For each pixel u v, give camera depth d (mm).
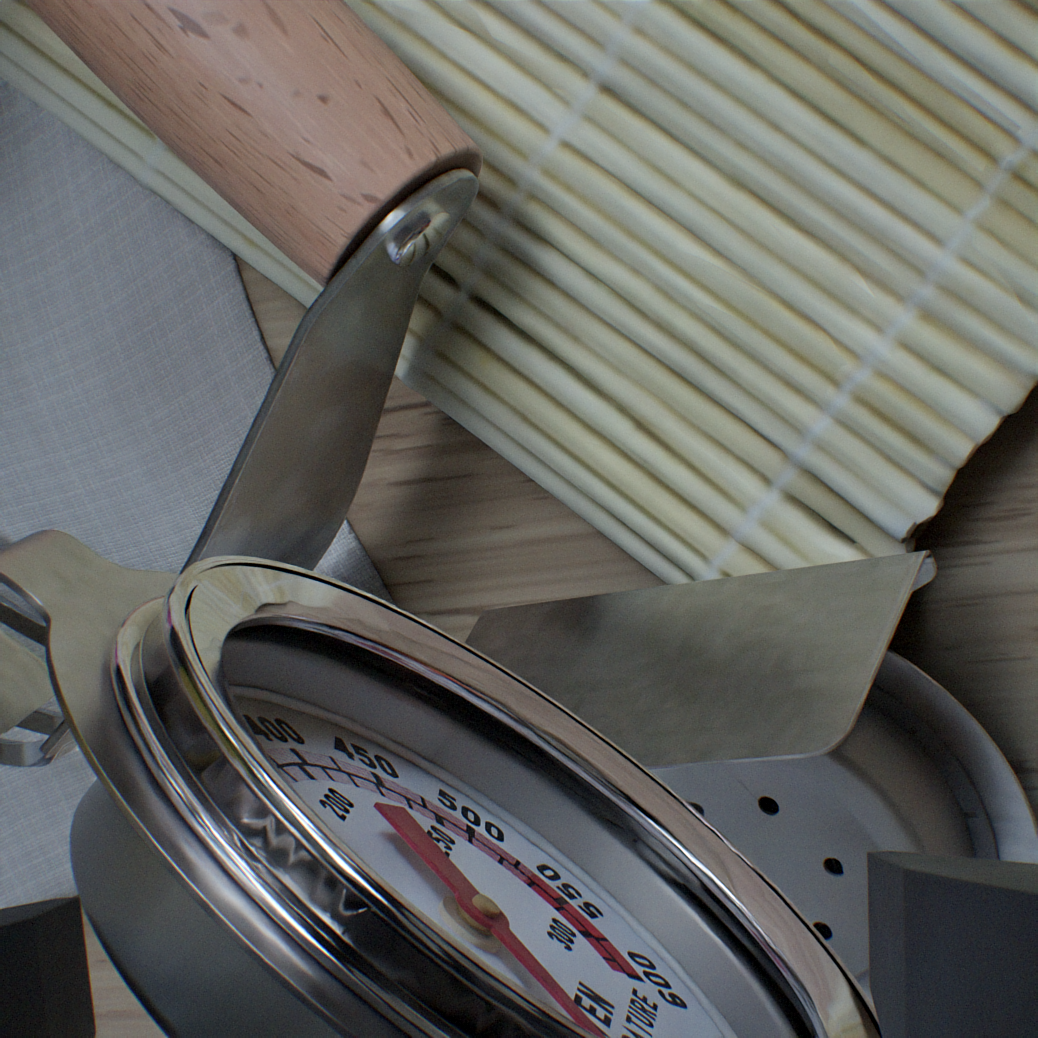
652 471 344
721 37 323
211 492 395
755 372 331
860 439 326
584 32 332
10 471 417
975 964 140
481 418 356
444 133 322
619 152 333
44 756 361
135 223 388
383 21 345
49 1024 154
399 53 345
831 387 325
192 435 394
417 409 373
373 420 360
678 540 344
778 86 320
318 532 369
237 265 382
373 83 320
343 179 317
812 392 327
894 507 326
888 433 323
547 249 343
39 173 395
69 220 394
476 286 350
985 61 302
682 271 332
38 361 406
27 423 412
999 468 329
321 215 318
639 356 341
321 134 317
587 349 345
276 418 333
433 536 378
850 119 316
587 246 339
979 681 339
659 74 327
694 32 324
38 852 437
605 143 334
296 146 318
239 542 347
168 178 371
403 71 326
